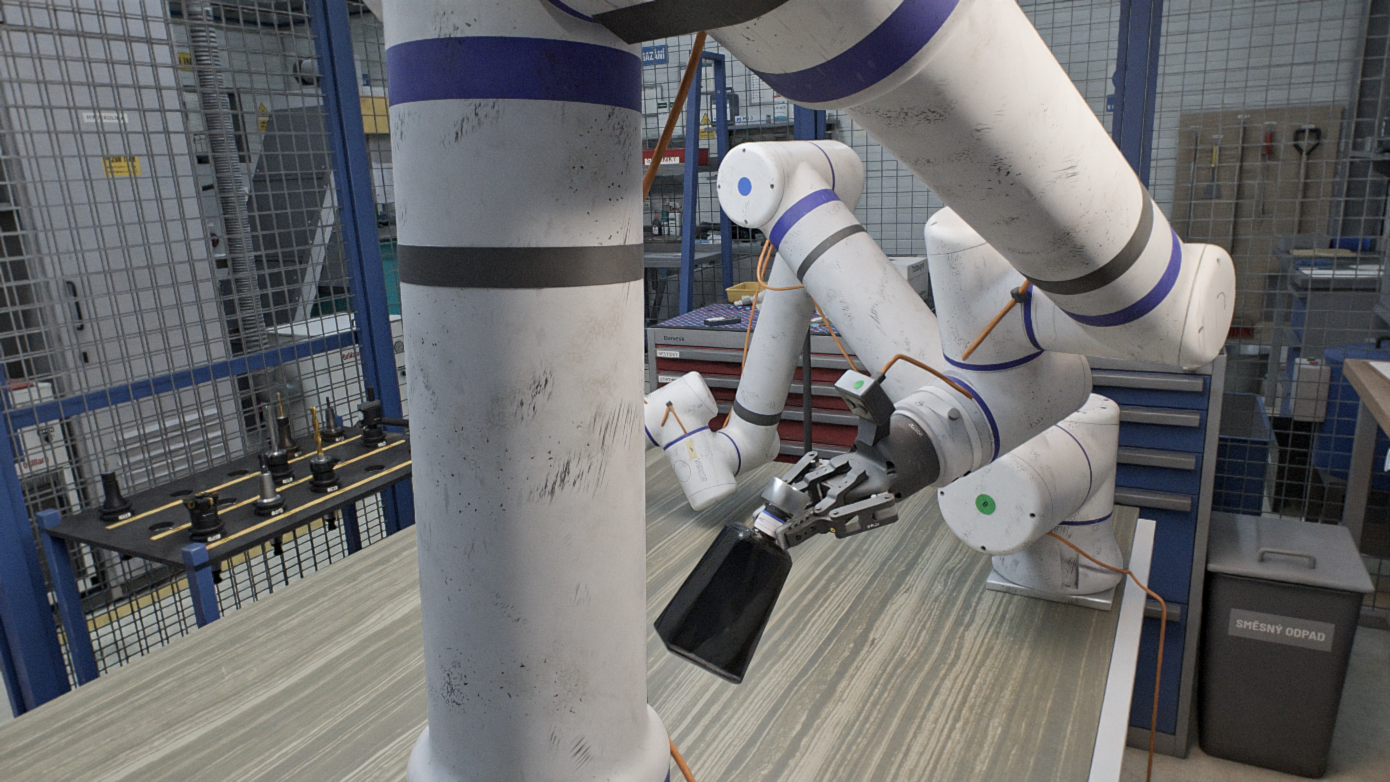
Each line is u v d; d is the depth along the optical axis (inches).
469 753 19.17
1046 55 18.97
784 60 15.65
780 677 48.54
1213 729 86.18
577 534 18.28
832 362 91.88
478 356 17.20
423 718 46.43
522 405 17.38
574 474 18.00
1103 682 46.68
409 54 16.56
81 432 124.08
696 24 15.22
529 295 16.98
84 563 126.12
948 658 49.57
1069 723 43.52
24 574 73.34
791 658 50.33
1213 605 83.21
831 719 44.72
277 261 183.61
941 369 51.28
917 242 256.54
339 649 53.64
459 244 16.83
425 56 16.34
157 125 129.36
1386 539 114.58
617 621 19.37
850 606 55.79
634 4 15.19
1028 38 18.16
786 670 49.17
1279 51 207.89
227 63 329.55
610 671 19.41
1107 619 52.82
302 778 42.22
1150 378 78.68
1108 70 224.40
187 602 129.79
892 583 58.50
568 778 19.25
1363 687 96.76
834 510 31.48
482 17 15.91
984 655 49.69
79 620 74.24
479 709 18.83
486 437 17.51
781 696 46.82
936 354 51.60
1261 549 81.42
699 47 18.60
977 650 50.22
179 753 44.53
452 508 18.09
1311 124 207.90
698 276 158.97
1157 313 26.85
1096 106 227.62
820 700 46.32
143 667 52.69
